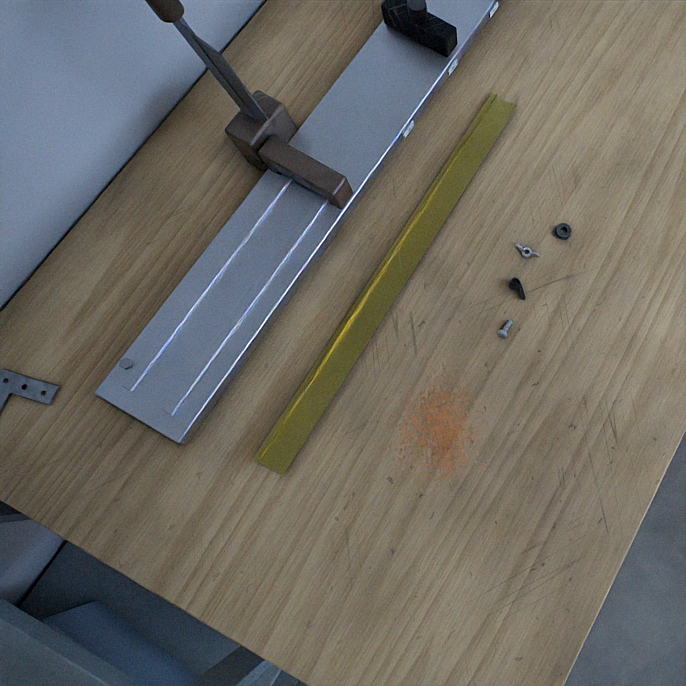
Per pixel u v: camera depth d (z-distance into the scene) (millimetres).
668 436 634
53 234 618
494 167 691
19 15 484
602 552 599
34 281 612
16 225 575
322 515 583
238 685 652
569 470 616
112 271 622
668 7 768
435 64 694
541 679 566
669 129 725
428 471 602
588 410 632
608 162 706
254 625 555
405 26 682
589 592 589
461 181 682
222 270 610
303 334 624
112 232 632
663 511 1493
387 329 634
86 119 586
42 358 595
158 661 857
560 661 571
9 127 522
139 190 646
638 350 654
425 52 697
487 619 574
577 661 1392
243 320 602
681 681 1402
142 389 577
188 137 666
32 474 568
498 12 743
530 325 649
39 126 546
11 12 477
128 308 614
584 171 701
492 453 613
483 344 639
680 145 721
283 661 550
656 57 748
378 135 666
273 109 610
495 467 609
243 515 577
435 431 613
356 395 614
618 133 717
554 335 649
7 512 718
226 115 676
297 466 592
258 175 662
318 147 655
